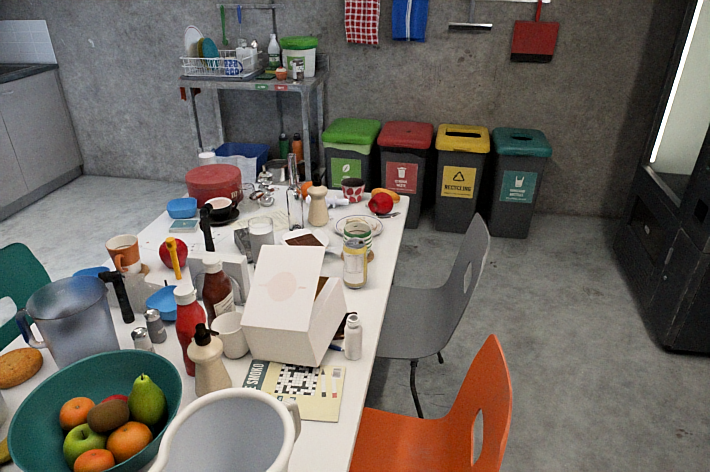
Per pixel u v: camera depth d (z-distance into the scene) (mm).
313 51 2844
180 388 833
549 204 3274
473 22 2752
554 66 2836
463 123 3113
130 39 3252
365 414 1281
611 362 2052
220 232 1553
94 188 3663
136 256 1302
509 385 912
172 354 1065
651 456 1646
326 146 2900
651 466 1612
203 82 2828
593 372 2002
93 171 3873
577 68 2816
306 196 1748
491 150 3166
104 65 3386
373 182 3271
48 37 3350
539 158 2693
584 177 3134
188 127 3508
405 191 2963
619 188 3125
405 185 2941
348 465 831
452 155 2783
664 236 2595
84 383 893
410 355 1474
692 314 1953
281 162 3275
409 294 1756
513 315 2336
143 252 1445
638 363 2045
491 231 3002
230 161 3126
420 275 2638
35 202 3447
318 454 847
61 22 3282
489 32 2813
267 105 3308
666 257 2073
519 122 3040
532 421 1786
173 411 862
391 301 1725
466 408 1106
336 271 1358
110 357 909
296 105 3268
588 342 2164
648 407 1836
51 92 3440
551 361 2061
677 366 2026
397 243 1495
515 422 1783
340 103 3203
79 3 3190
